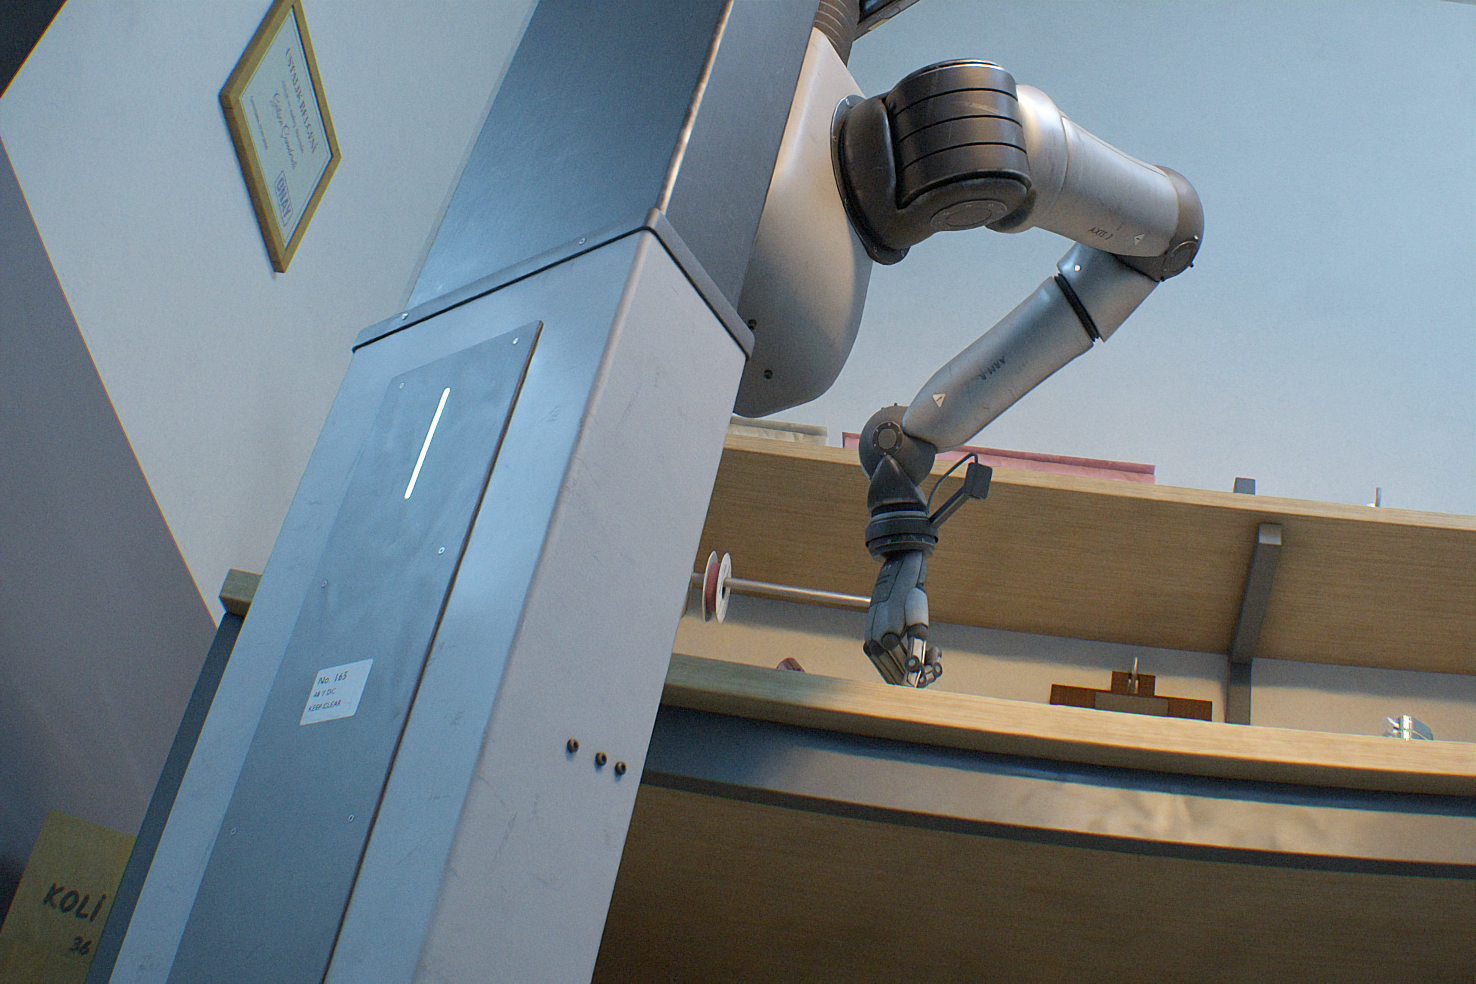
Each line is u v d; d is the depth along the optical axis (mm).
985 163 1204
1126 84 3002
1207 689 2183
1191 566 2092
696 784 1333
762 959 1686
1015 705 1330
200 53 1995
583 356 892
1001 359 1465
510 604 786
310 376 2392
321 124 2334
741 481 2137
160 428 1965
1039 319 1463
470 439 900
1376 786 1284
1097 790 1305
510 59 3112
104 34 1769
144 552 1938
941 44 3092
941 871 1486
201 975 727
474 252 1084
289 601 906
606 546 838
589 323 911
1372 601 2079
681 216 997
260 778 806
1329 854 1252
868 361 2592
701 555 2256
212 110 2040
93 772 1822
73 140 1726
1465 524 1967
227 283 2118
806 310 1206
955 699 1336
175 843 816
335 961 685
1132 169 1372
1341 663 2175
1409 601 2068
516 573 799
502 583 800
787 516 2166
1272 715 2150
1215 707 2164
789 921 1611
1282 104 2955
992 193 1217
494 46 3047
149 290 1919
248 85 2105
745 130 1085
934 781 1318
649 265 933
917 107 1225
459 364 961
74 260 1748
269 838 768
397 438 948
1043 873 1458
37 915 1548
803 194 1198
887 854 1481
